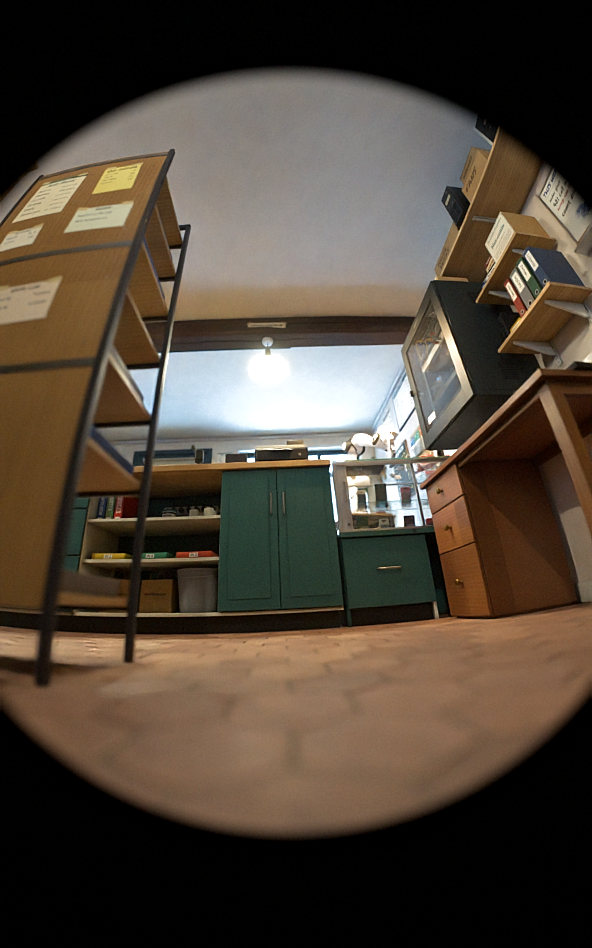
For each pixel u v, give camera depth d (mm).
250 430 4576
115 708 376
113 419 1016
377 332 2799
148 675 600
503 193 1478
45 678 447
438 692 394
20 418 640
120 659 792
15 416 642
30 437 622
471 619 1440
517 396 1098
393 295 2655
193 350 2907
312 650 916
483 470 1579
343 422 4506
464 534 1518
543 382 1005
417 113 1477
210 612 1823
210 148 1641
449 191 1701
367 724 310
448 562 1674
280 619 1772
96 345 722
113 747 255
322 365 3417
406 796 166
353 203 1975
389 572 1829
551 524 1467
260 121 1531
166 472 2036
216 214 1998
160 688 496
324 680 529
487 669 475
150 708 385
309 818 153
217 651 977
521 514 1487
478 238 1726
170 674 629
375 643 965
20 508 560
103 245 883
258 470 2055
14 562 520
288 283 2517
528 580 1360
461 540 1546
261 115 1503
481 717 283
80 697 412
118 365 849
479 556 1408
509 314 1580
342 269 2423
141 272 1053
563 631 690
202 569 1886
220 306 2679
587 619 782
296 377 3573
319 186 1874
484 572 1383
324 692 456
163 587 1917
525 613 1311
